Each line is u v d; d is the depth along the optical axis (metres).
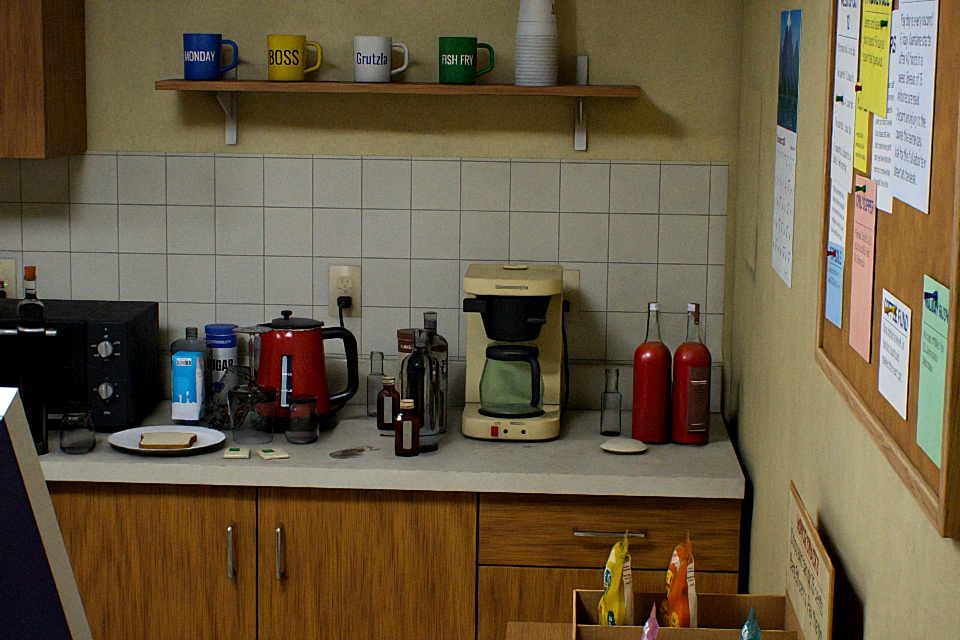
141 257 4.174
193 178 4.141
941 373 1.669
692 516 3.578
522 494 3.590
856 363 2.192
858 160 2.203
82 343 3.795
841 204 2.339
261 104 4.110
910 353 1.842
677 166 4.078
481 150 4.099
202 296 4.179
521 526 3.599
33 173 4.159
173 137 4.132
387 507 3.608
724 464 3.642
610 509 3.585
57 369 3.836
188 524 3.635
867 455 2.198
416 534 3.613
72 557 3.658
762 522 3.383
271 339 3.875
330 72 4.092
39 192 4.165
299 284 4.163
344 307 4.140
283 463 3.600
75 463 3.594
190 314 4.187
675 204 4.091
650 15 4.035
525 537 3.602
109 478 3.594
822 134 2.666
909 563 1.912
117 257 4.177
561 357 4.155
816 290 2.695
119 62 4.114
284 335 3.862
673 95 4.058
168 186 4.147
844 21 2.341
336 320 4.171
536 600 3.619
